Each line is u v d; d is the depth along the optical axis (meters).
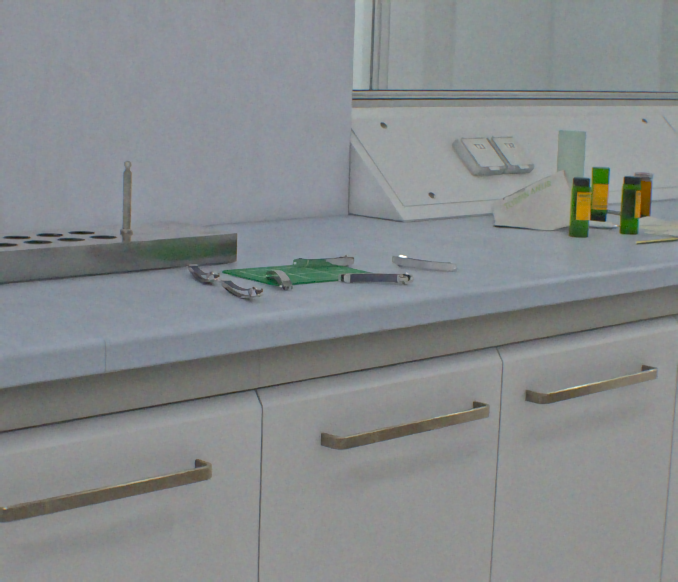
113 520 1.779
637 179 2.741
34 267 2.035
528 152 3.193
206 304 1.913
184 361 1.832
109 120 2.498
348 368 2.025
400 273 2.213
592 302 2.376
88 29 2.444
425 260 2.263
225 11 2.632
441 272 2.235
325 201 2.857
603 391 2.415
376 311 1.983
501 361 2.230
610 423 2.441
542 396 2.261
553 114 3.359
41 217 2.433
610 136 3.428
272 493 1.950
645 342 2.478
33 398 1.690
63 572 1.739
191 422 1.841
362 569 2.086
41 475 1.701
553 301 2.236
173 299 1.940
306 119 2.796
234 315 1.847
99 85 2.474
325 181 2.850
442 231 2.699
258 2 2.680
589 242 2.627
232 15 2.644
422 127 3.042
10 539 1.683
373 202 2.856
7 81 2.354
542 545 2.362
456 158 3.032
